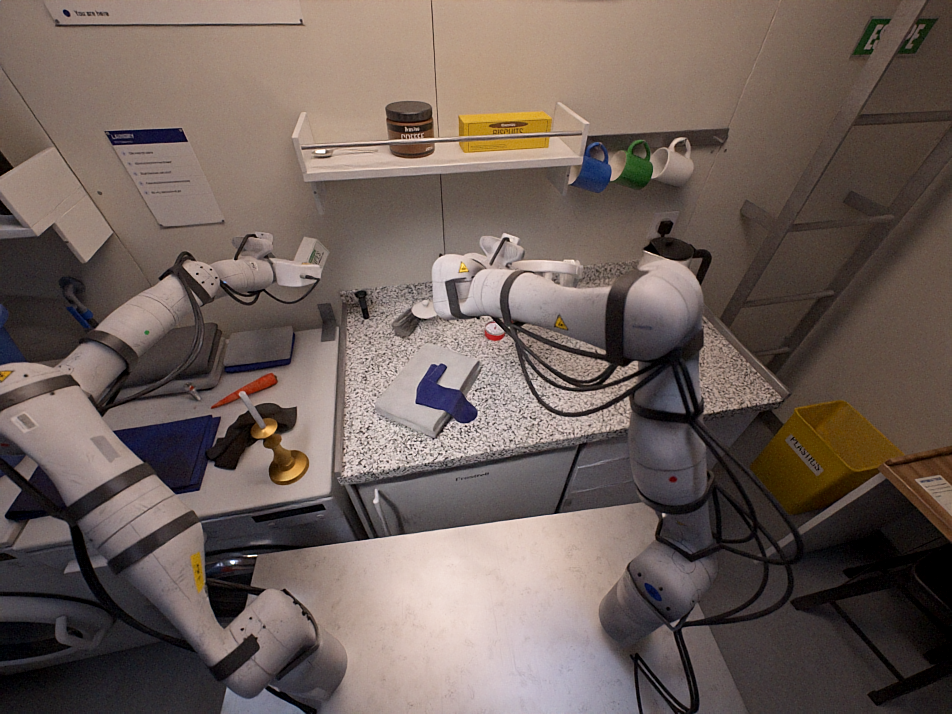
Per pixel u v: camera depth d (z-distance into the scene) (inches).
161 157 35.14
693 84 40.08
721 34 37.48
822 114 45.15
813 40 39.49
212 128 34.55
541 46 35.26
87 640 41.38
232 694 28.13
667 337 15.51
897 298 57.61
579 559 34.80
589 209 47.56
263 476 35.73
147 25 29.41
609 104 39.79
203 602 19.86
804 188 43.49
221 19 29.88
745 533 67.01
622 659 29.86
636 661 29.01
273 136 35.87
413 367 39.95
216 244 41.51
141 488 19.59
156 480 20.60
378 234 44.35
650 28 35.99
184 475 34.70
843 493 65.37
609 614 29.52
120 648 53.44
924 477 40.64
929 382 55.33
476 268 25.00
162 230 39.49
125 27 29.25
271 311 48.43
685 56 38.16
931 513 38.31
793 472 66.20
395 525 44.02
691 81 39.85
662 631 31.14
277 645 19.97
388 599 32.43
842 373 66.50
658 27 36.06
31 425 18.02
